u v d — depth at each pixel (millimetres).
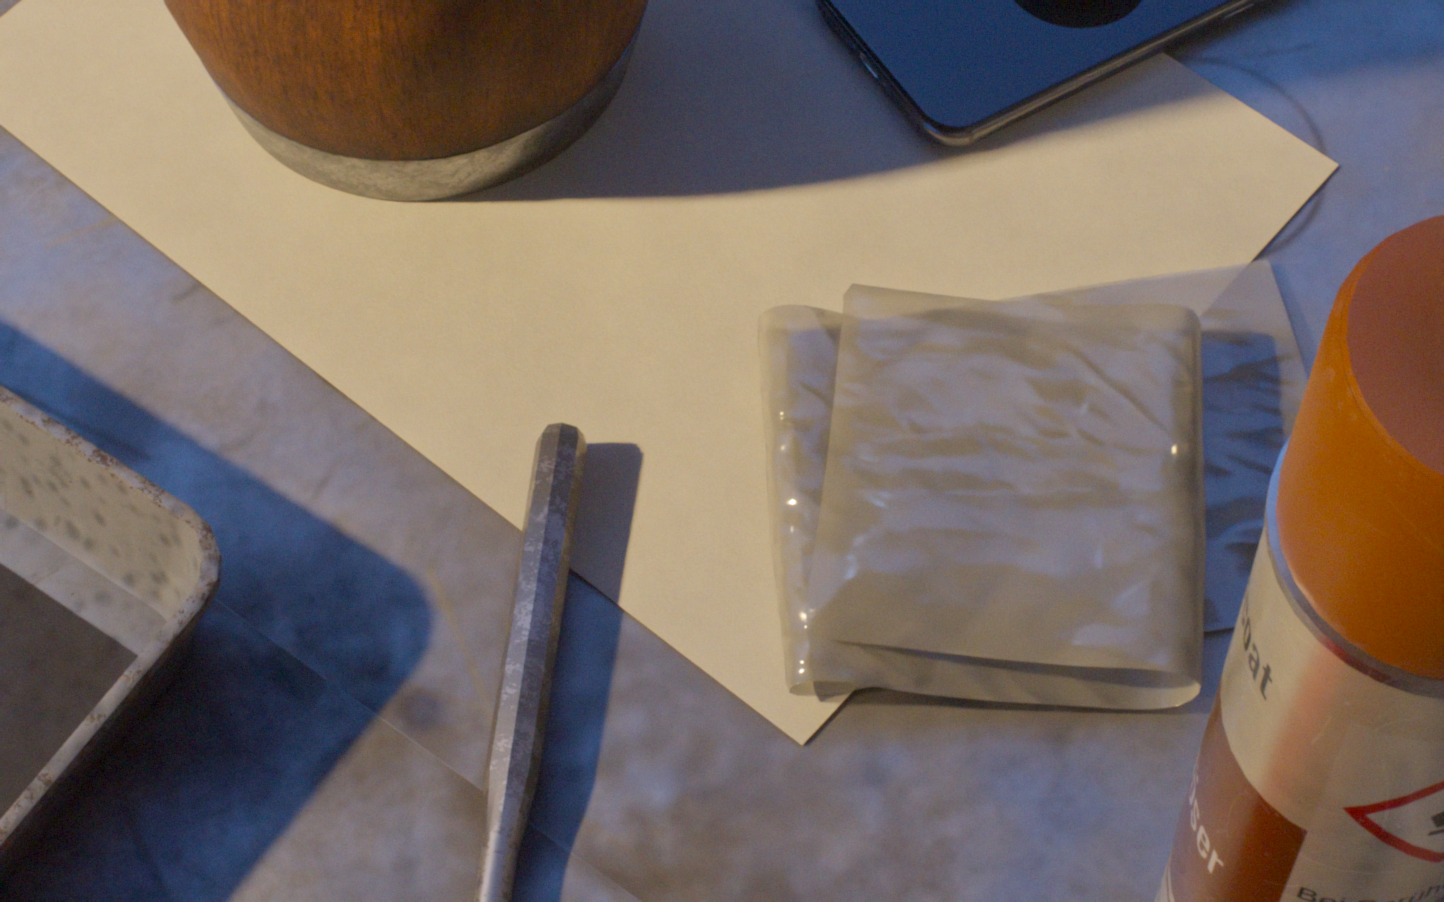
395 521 674
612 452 682
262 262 712
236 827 633
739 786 638
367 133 684
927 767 639
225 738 645
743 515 673
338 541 671
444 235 716
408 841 631
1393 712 437
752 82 740
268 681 652
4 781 636
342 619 660
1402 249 408
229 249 714
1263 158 726
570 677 652
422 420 687
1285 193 720
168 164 729
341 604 662
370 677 652
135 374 696
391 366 695
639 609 660
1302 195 720
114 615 658
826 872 626
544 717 638
